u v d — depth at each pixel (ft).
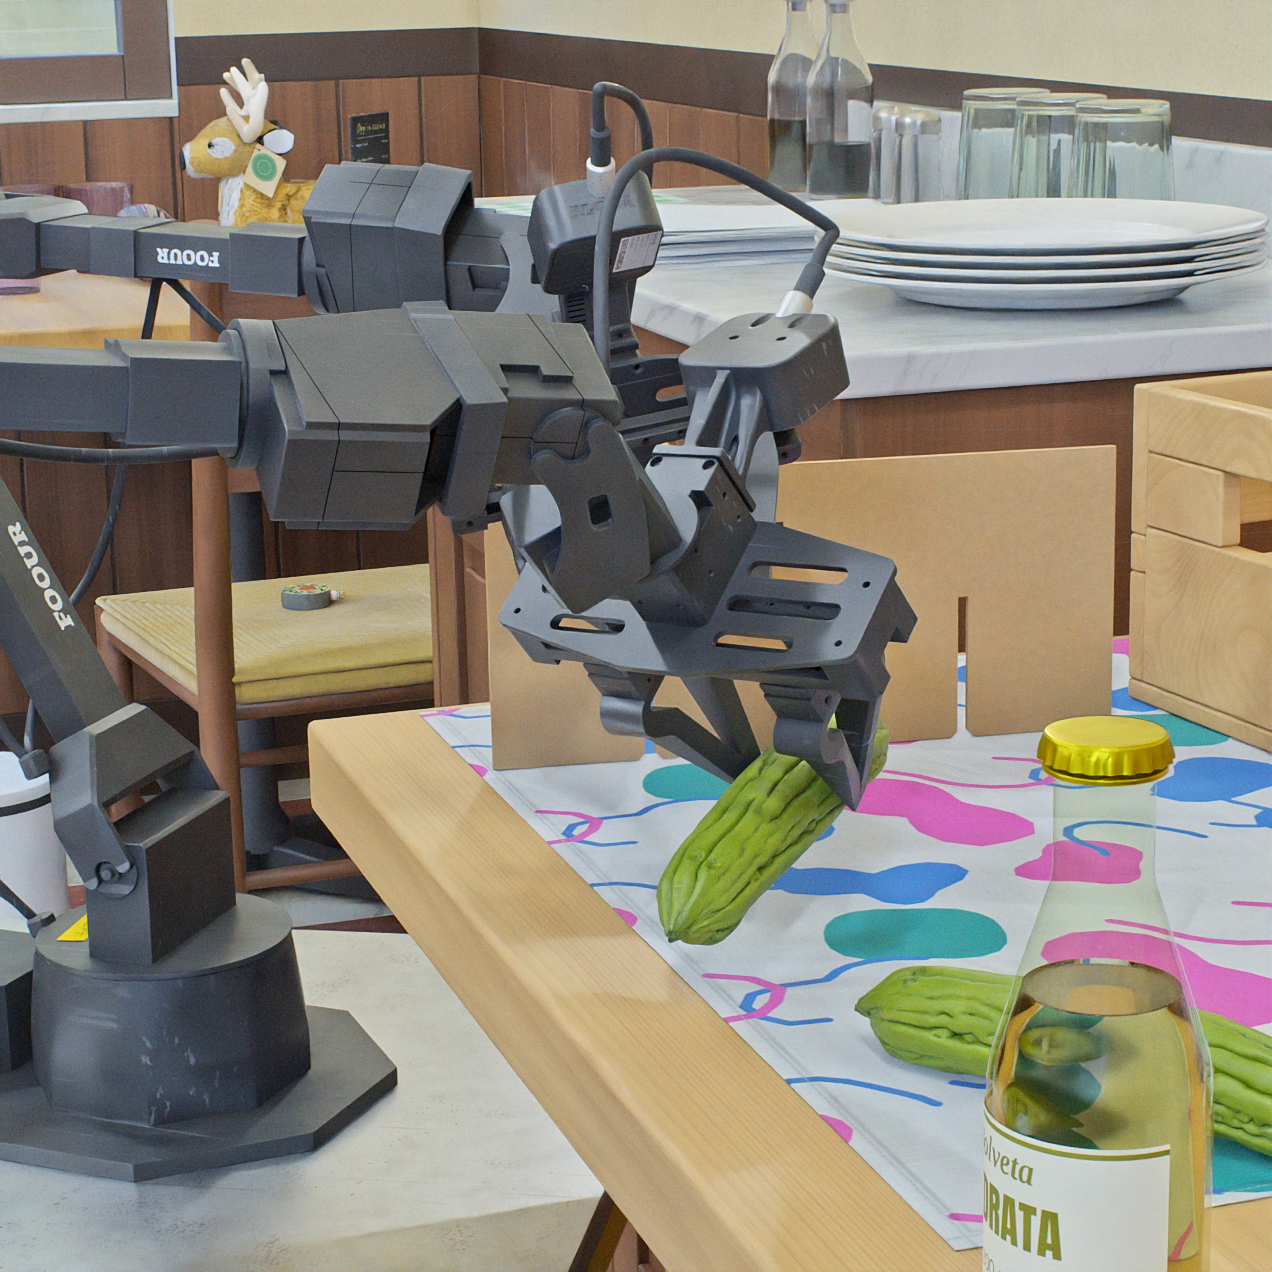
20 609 4.472
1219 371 5.313
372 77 12.423
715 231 6.358
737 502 3.250
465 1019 4.933
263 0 12.200
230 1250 4.085
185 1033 4.432
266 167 11.171
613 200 3.247
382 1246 4.086
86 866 4.423
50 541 12.417
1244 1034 2.842
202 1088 4.462
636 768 4.193
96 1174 4.339
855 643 3.106
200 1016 4.436
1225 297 5.656
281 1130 4.417
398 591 9.866
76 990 4.444
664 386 3.880
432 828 3.943
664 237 6.316
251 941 4.541
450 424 2.931
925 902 3.593
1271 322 5.295
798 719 3.252
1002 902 3.586
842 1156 2.864
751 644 4.218
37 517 12.377
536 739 4.193
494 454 2.930
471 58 12.532
